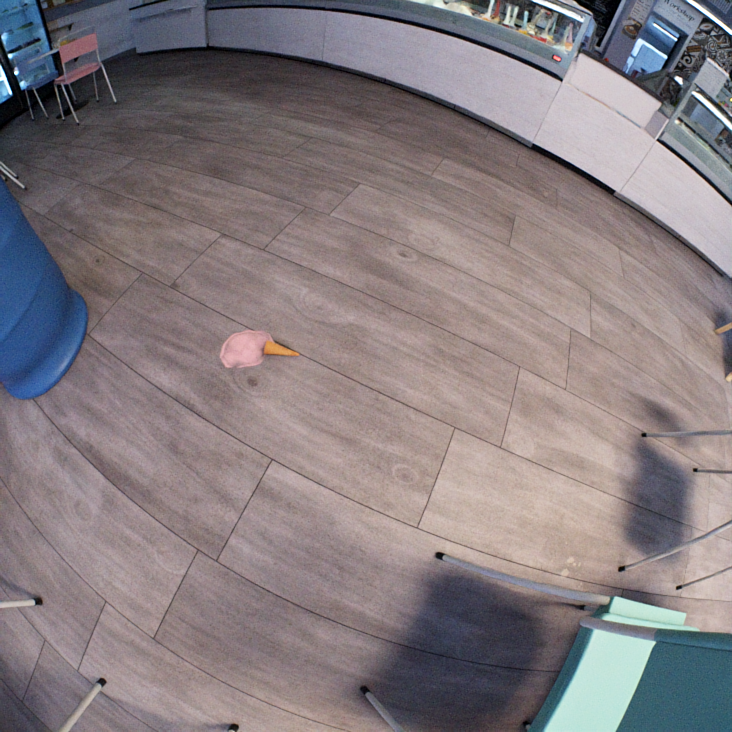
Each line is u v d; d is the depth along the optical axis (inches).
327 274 43.08
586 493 33.56
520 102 70.48
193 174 50.88
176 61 98.82
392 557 27.84
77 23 74.79
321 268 43.45
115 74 93.67
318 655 21.93
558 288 50.24
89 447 26.77
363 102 77.78
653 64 137.51
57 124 63.86
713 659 3.47
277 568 25.66
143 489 26.40
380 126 69.81
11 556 17.22
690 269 70.86
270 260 42.84
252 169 53.31
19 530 19.25
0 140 60.64
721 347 55.91
